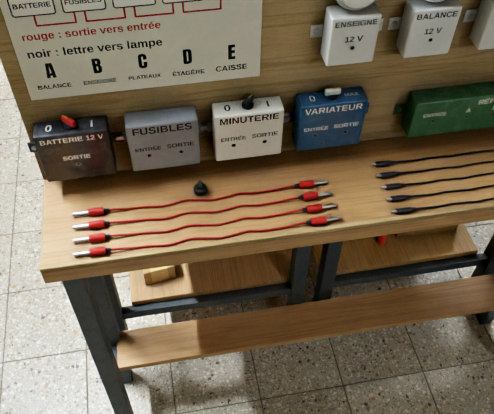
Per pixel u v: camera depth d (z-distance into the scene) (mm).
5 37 956
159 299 1738
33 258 2132
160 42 1011
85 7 940
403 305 1723
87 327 1285
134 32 988
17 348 1913
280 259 1820
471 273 2107
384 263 1814
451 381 1856
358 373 1869
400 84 1180
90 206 1163
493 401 1817
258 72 1094
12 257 2133
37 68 1006
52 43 976
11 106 2639
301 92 1151
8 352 1904
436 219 1158
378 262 1816
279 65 1093
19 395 1817
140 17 969
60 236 1117
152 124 1092
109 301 1520
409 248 1850
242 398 1817
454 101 1182
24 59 989
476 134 1299
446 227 1865
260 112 1115
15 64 996
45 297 2032
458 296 1743
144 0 948
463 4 1064
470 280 1778
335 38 1019
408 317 1699
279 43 1057
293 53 1079
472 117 1225
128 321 1977
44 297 2032
